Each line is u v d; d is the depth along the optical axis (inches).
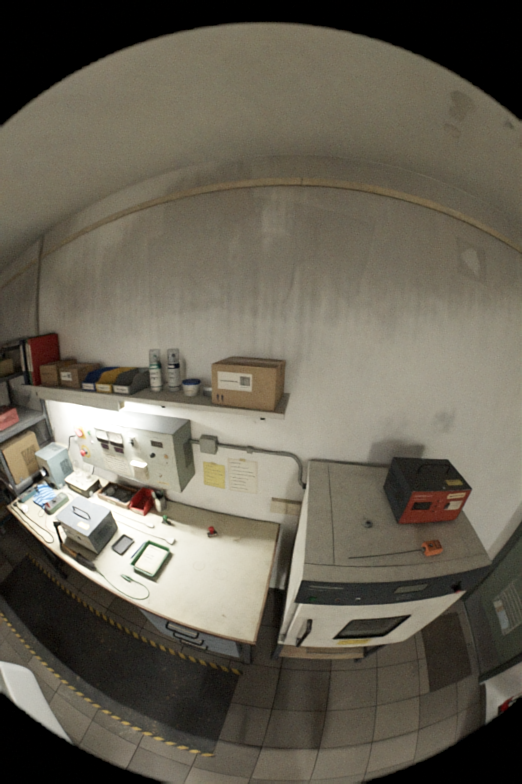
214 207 29.49
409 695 18.66
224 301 35.08
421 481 24.50
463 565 16.72
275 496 46.06
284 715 21.15
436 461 28.55
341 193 25.43
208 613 27.49
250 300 34.37
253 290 33.75
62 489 47.43
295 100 10.61
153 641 38.66
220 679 31.30
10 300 43.72
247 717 20.48
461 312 27.87
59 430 54.86
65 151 10.16
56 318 42.06
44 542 30.64
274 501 45.14
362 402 36.55
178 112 11.58
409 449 37.57
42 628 25.52
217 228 30.87
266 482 45.22
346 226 27.55
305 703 24.44
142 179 27.40
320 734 13.79
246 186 26.92
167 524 44.57
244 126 16.65
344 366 35.23
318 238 29.13
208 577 34.23
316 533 24.83
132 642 36.15
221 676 32.24
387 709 16.72
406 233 25.72
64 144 8.47
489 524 39.49
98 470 55.81
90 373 37.55
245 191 27.76
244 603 29.95
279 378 31.38
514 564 28.56
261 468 44.28
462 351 29.96
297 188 26.37
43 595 36.82
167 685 26.38
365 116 11.18
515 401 29.45
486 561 15.85
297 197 27.02
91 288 37.90
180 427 39.90
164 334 38.72
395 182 22.32
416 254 26.63
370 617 20.89
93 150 13.51
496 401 30.75
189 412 43.04
